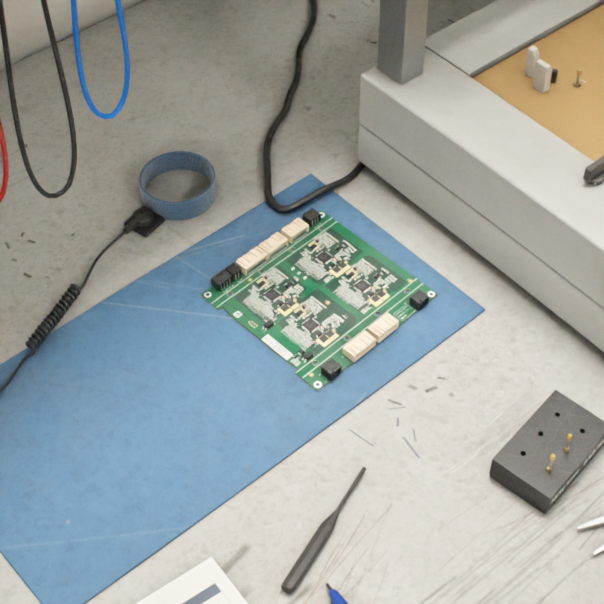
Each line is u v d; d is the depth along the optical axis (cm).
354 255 96.0
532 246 88.9
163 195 101.4
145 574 77.7
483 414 85.9
